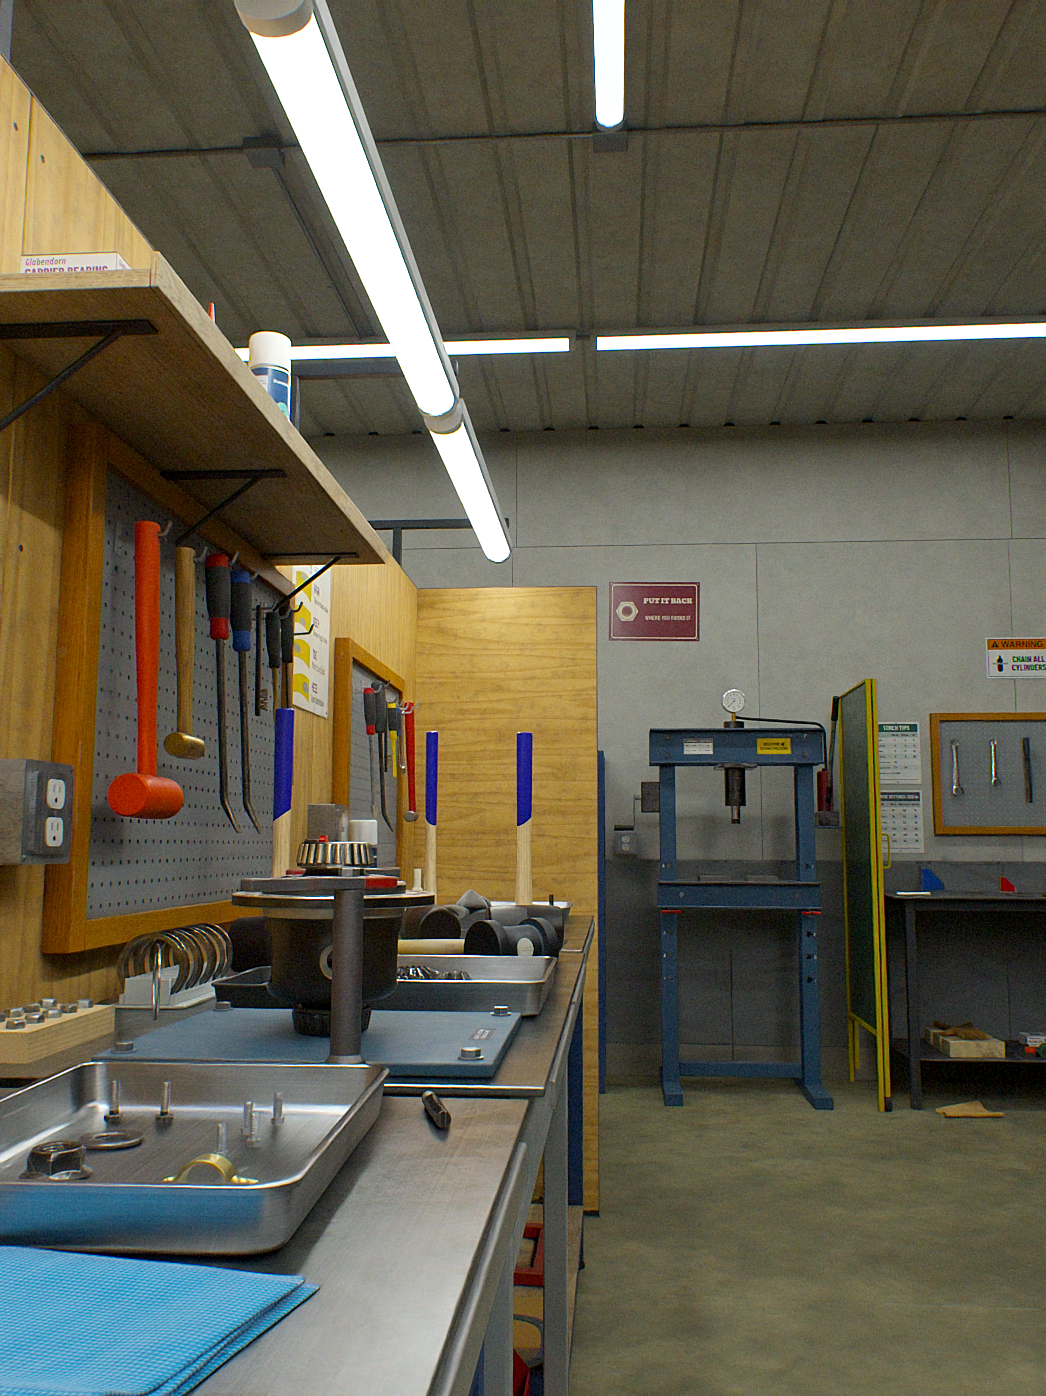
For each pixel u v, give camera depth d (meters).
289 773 1.708
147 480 1.515
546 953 1.676
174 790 1.431
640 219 4.039
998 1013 5.564
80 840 1.320
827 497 5.929
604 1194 3.734
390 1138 0.772
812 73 3.272
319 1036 1.106
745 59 3.237
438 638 3.758
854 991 5.467
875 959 4.989
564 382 5.459
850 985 5.560
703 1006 5.680
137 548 1.432
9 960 1.231
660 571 5.955
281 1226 0.552
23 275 1.111
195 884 1.712
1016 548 5.820
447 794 3.695
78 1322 0.459
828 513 5.919
